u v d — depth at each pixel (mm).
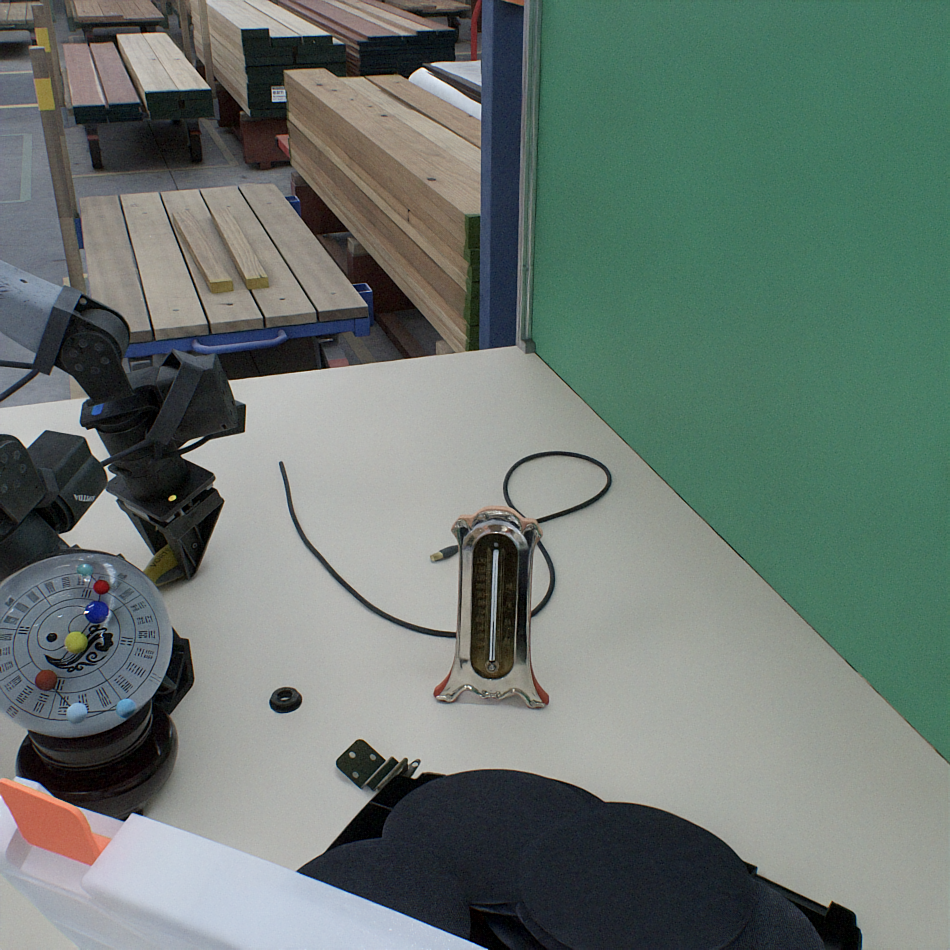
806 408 1067
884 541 983
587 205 1482
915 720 978
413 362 1716
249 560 1217
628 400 1449
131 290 3293
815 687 1030
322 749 954
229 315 3110
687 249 1242
